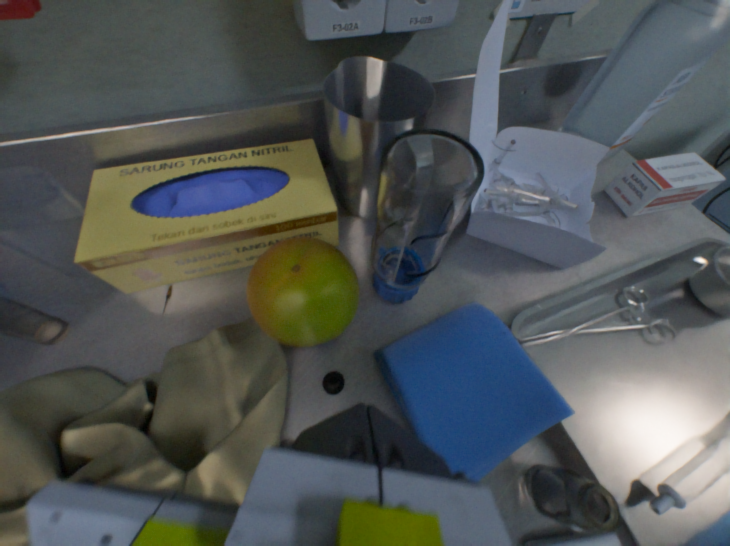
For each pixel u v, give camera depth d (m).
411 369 0.239
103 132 0.281
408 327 0.299
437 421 0.232
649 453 0.253
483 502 0.100
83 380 0.248
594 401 0.272
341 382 0.260
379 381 0.270
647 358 0.297
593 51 0.437
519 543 0.218
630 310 0.316
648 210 0.394
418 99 0.308
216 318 0.292
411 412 0.228
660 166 0.375
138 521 0.082
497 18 0.242
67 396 0.240
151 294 0.301
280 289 0.213
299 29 0.293
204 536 0.081
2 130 0.276
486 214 0.318
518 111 0.463
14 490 0.200
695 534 0.226
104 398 0.244
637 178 0.377
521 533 0.221
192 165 0.310
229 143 0.335
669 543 0.223
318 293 0.214
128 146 0.299
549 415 0.237
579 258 0.318
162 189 0.303
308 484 0.092
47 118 0.280
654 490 0.239
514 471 0.241
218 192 0.292
